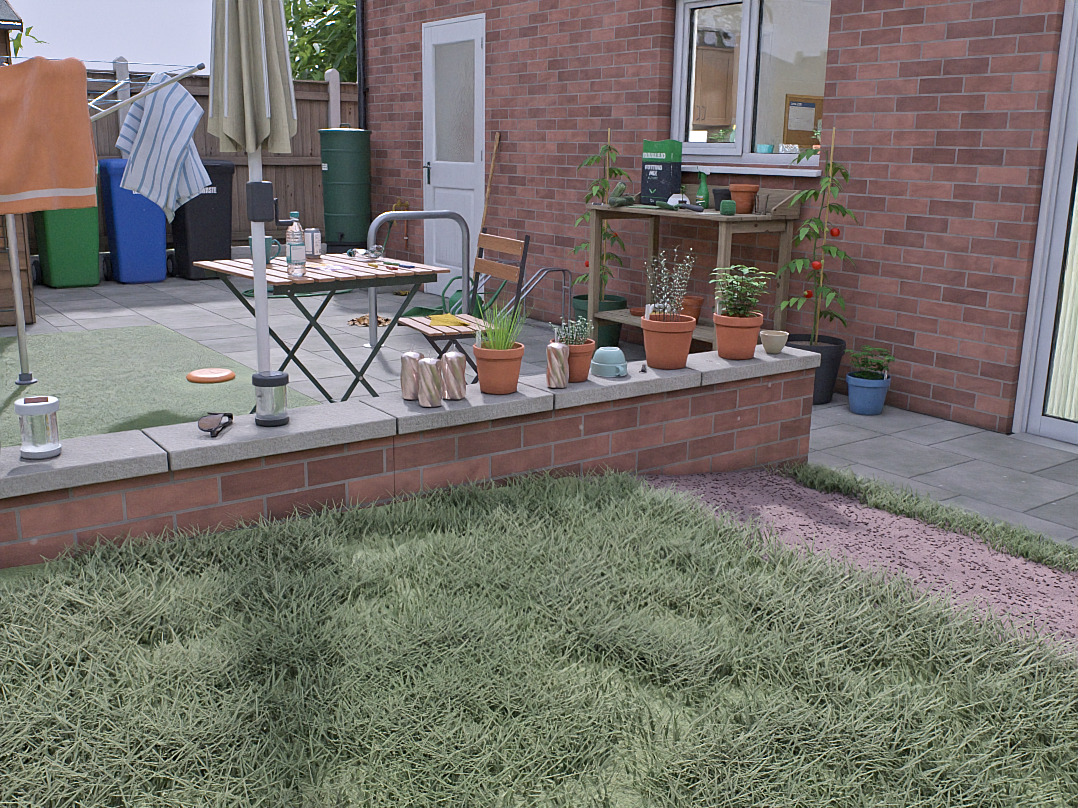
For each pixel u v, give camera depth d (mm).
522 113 7057
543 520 2615
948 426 4586
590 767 1631
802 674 1896
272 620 2029
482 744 1658
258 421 2651
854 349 5071
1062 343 4430
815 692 1913
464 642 1957
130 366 5504
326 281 3534
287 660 1858
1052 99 4178
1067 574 2826
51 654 1811
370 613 2097
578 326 3260
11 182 4202
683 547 2603
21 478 2242
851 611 2124
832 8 4927
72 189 4358
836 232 4844
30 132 4206
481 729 1662
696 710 1816
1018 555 2946
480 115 7478
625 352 6119
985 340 4501
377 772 1559
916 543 2961
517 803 1525
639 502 2831
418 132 8220
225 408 4668
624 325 6463
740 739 1640
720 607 2187
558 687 1887
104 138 8784
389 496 2828
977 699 1845
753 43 5481
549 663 1944
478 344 3045
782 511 3101
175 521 2489
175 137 5011
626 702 1839
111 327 6633
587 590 2213
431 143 8081
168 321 6886
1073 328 4396
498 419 2991
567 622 2061
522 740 1635
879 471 3920
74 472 2305
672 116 6040
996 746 1689
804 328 5308
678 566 2459
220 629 1988
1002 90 4298
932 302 4690
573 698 1781
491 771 1606
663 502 2849
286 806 1488
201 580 2216
